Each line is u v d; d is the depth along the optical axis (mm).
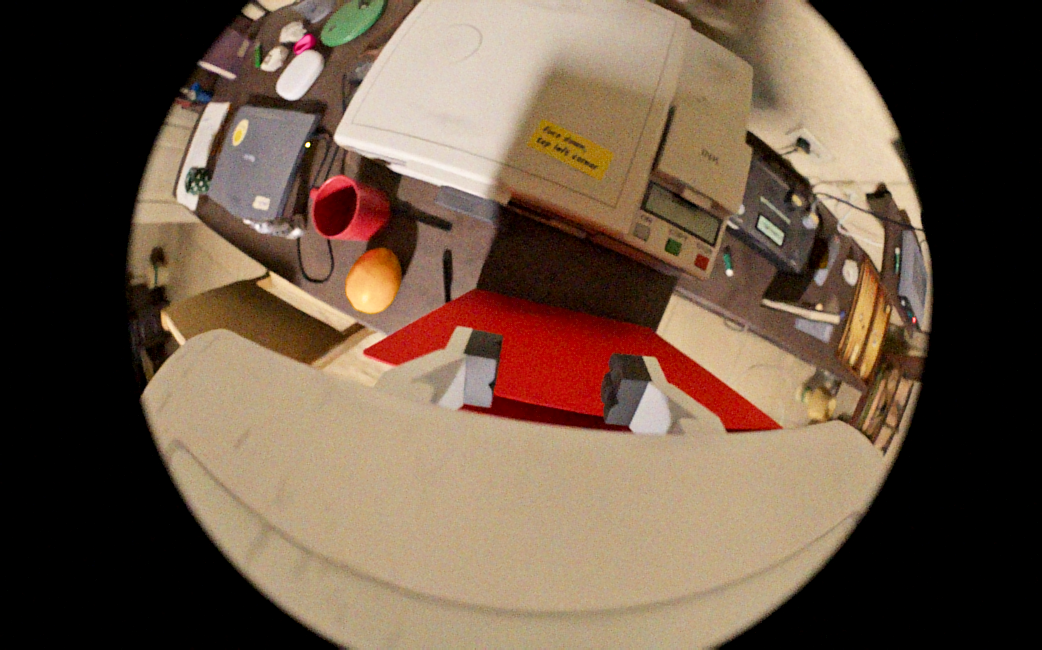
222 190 435
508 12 273
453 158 295
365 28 408
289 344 514
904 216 300
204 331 380
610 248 434
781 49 272
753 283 648
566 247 456
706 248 317
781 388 1234
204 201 462
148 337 987
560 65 281
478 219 432
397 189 453
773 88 388
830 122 338
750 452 51
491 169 296
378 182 452
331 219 408
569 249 456
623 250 392
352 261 467
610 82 281
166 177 681
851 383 667
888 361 756
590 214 298
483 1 271
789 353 1121
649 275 456
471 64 283
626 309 462
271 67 395
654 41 271
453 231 458
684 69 293
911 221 277
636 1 263
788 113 424
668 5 337
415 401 58
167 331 1353
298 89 407
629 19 269
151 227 1037
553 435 55
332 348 596
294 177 446
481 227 456
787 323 654
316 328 610
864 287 624
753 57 345
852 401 1185
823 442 50
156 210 667
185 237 1249
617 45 275
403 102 289
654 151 290
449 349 90
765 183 533
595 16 270
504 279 463
